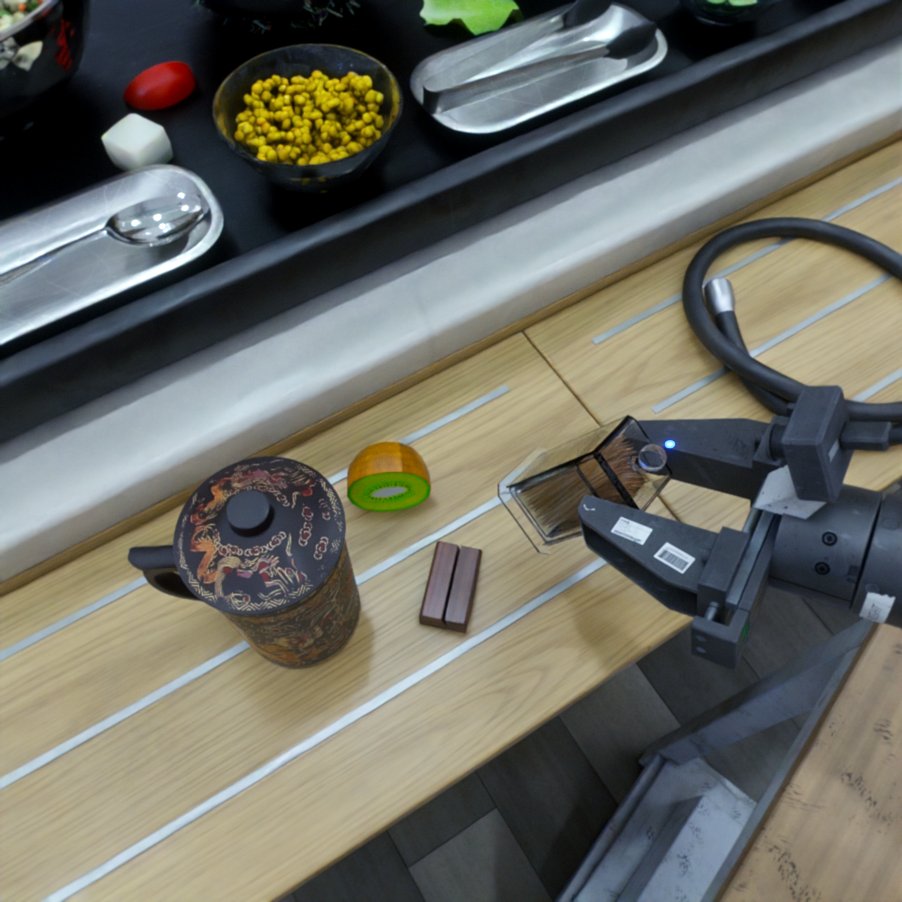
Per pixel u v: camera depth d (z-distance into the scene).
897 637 0.513
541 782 1.136
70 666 0.474
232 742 0.454
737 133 0.641
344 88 0.518
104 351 0.466
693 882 0.856
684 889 0.852
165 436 0.496
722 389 0.577
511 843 1.097
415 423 0.560
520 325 0.598
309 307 0.547
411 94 0.592
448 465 0.544
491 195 0.553
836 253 0.644
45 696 0.465
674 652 1.231
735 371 0.562
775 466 0.376
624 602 0.497
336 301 0.550
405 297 0.553
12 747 0.451
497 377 0.580
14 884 0.416
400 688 0.469
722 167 0.621
